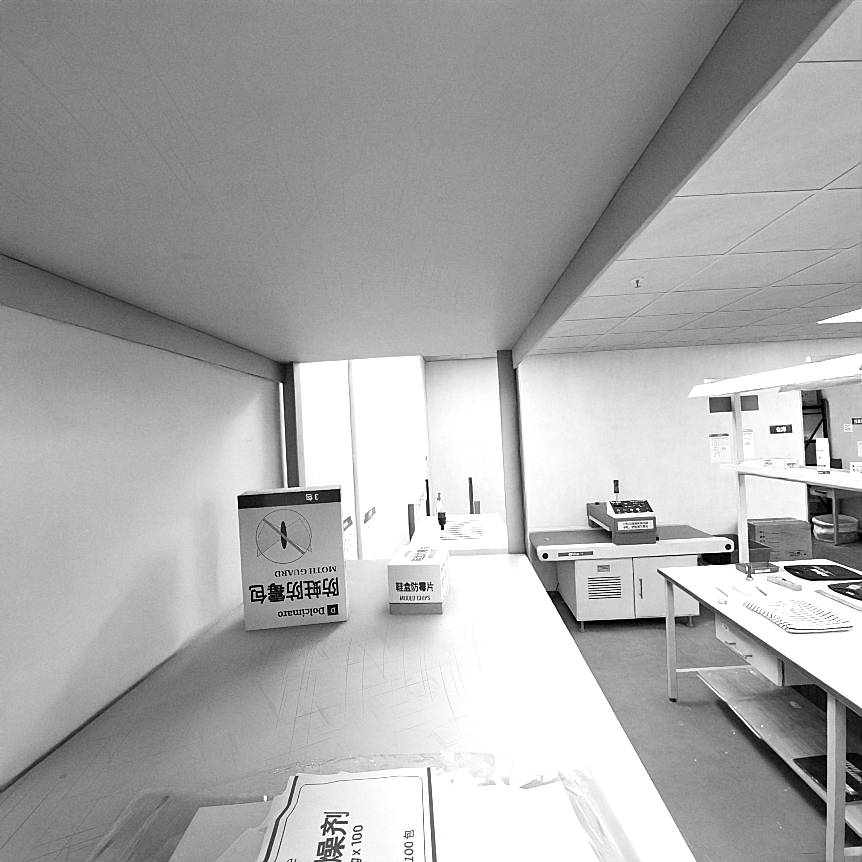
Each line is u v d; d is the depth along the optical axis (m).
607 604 3.924
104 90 0.159
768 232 1.865
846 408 6.253
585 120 0.193
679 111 0.180
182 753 0.298
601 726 0.306
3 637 0.281
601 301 2.853
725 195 1.533
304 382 0.918
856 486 1.849
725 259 2.178
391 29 0.143
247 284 0.377
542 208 0.273
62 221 0.250
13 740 0.280
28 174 0.204
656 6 0.138
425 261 0.349
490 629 0.473
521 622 0.486
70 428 0.347
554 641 0.437
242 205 0.249
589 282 0.318
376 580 0.657
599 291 2.635
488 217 0.281
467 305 0.479
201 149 0.198
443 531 2.030
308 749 0.299
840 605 2.154
